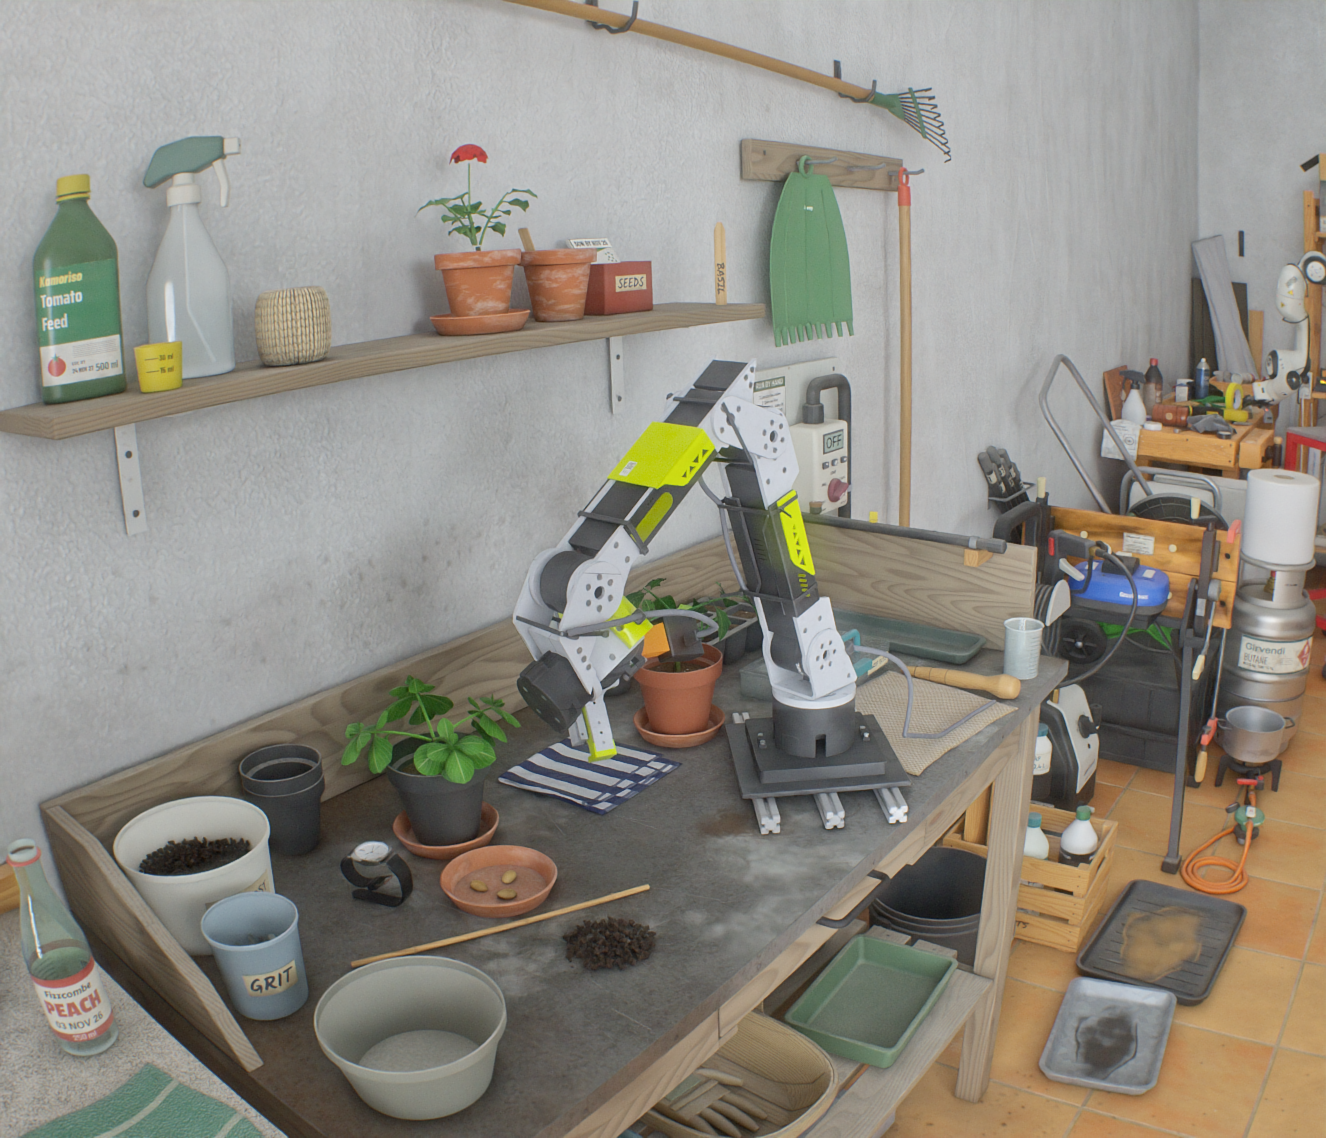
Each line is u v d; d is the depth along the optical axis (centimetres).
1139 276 394.3
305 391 118.7
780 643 122.9
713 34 166.3
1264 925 224.4
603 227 154.0
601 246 147.8
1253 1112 167.6
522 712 149.3
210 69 99.8
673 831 118.2
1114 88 347.1
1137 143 378.4
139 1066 72.0
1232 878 242.8
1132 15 355.9
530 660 150.2
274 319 98.3
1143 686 301.9
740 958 95.7
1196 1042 190.0
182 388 89.1
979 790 149.9
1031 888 226.5
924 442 250.0
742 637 165.1
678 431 104.2
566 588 96.6
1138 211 385.7
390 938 98.4
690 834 117.5
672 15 157.5
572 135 145.7
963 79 244.6
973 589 165.8
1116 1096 179.0
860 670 151.3
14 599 93.1
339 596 127.2
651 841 116.3
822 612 120.9
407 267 127.3
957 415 263.4
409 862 111.9
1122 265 372.5
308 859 111.8
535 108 139.2
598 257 146.4
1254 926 224.7
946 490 263.5
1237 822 258.0
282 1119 85.5
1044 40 285.8
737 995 103.3
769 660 125.3
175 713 110.6
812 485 194.7
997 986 174.3
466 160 131.5
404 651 136.6
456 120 128.9
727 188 176.3
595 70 146.8
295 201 112.7
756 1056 152.9
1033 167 288.2
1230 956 215.4
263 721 116.1
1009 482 290.6
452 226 131.8
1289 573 289.3
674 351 171.8
